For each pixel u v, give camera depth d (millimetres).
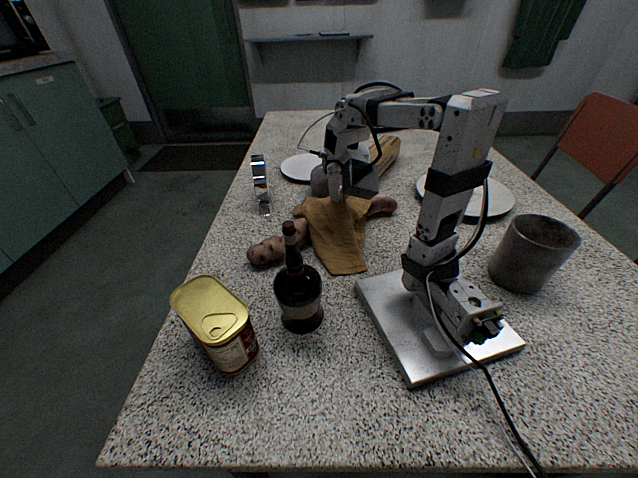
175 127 2864
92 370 1085
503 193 593
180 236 1717
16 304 1344
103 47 2362
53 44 2169
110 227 1808
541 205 580
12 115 1328
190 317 296
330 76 2495
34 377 1070
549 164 2332
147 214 1913
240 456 268
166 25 2308
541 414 288
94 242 1694
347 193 345
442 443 271
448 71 2463
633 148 802
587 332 357
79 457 873
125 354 1132
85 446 895
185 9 2239
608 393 302
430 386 312
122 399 1001
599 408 291
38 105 1488
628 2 2147
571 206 1854
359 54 2383
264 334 367
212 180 2270
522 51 2281
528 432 277
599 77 2486
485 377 318
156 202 2031
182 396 311
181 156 2649
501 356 333
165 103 2712
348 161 343
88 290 1400
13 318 1282
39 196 1486
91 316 1279
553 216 550
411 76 2491
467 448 268
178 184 2233
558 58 2393
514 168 710
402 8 2179
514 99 2612
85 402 996
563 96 2592
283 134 945
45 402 1000
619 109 875
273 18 2226
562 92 2569
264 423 289
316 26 2258
